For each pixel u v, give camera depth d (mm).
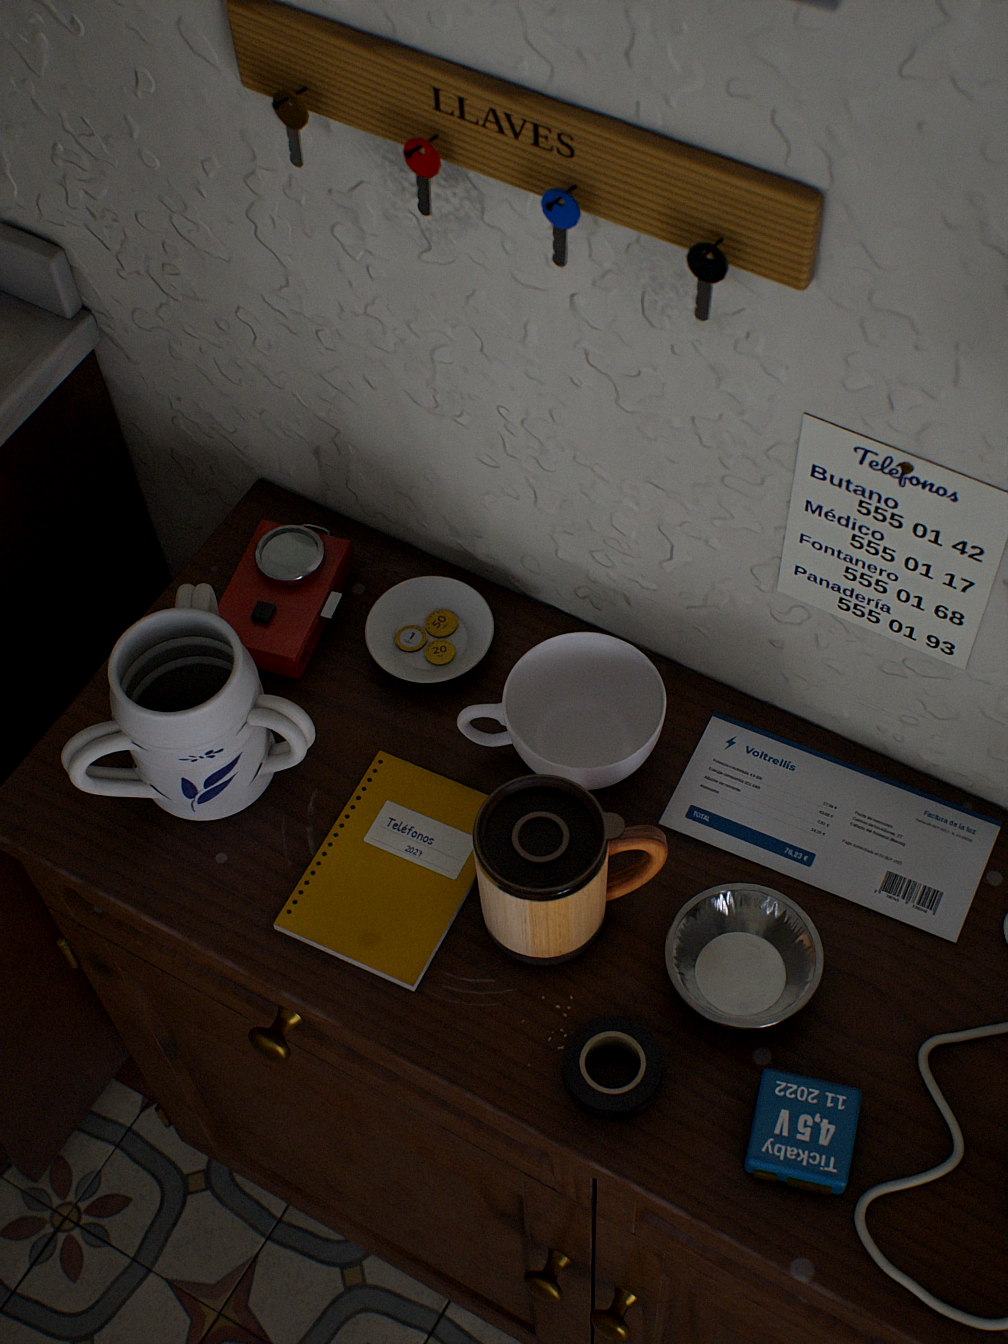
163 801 1221
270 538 1313
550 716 1247
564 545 1245
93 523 1472
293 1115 1482
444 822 1207
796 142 867
